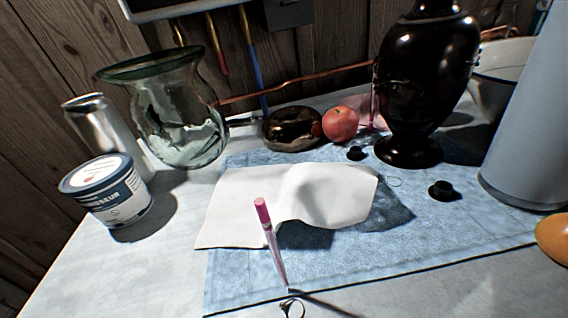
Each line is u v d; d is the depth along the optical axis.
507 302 0.196
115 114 0.368
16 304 0.817
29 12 0.447
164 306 0.243
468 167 0.323
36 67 0.497
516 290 0.201
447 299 0.205
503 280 0.209
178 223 0.337
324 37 0.575
